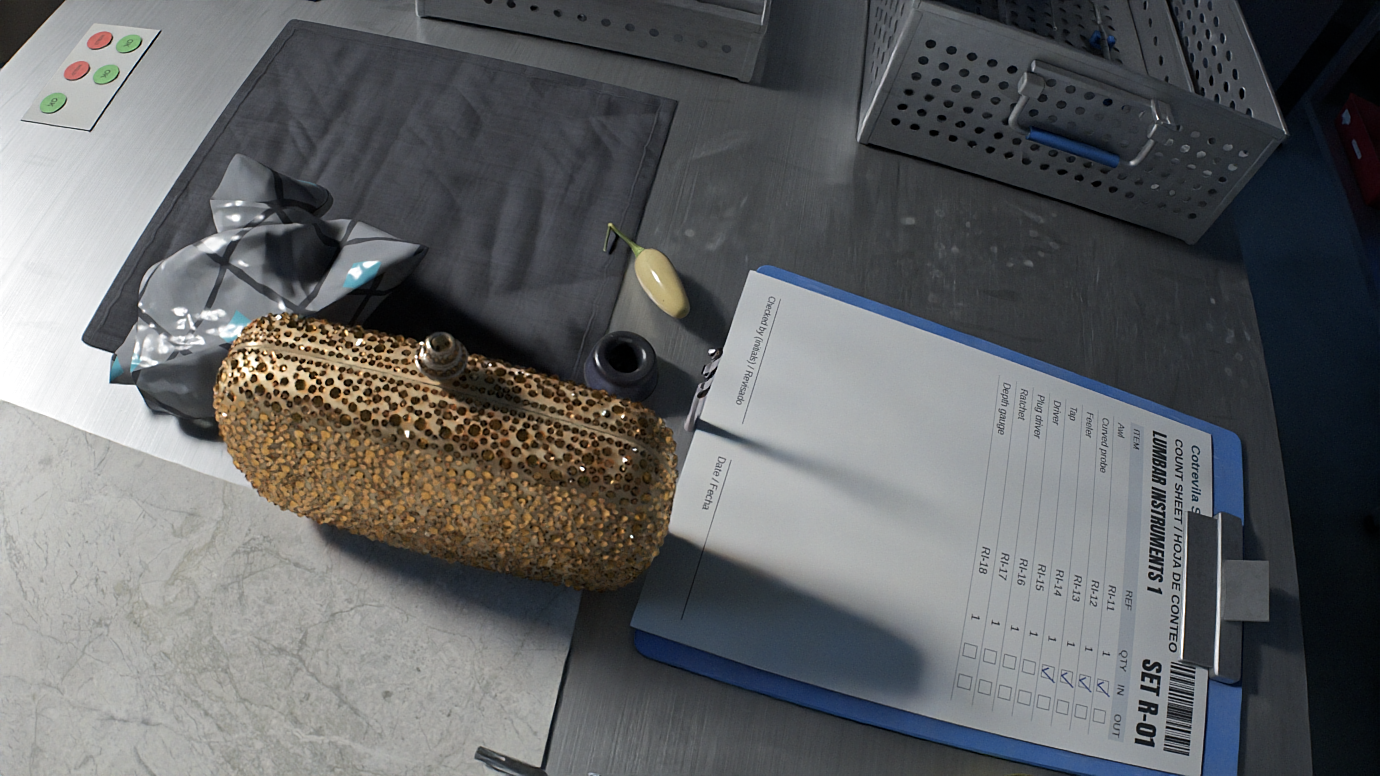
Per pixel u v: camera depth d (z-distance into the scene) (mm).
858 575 420
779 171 560
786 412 461
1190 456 494
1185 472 487
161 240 450
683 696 380
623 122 558
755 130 576
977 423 479
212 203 397
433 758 343
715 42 574
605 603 397
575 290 483
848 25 658
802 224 539
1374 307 1763
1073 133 545
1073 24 714
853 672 393
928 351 499
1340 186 1961
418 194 498
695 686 383
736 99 589
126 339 393
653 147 550
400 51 560
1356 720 1392
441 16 579
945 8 489
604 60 588
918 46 516
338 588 374
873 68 586
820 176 564
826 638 400
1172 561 453
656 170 542
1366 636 1496
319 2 576
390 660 362
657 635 388
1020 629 418
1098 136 542
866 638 403
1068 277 559
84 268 431
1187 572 447
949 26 500
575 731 363
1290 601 458
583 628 388
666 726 371
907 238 550
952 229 561
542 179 520
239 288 383
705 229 524
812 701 384
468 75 557
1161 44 681
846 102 608
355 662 358
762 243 526
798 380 473
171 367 378
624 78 581
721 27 563
